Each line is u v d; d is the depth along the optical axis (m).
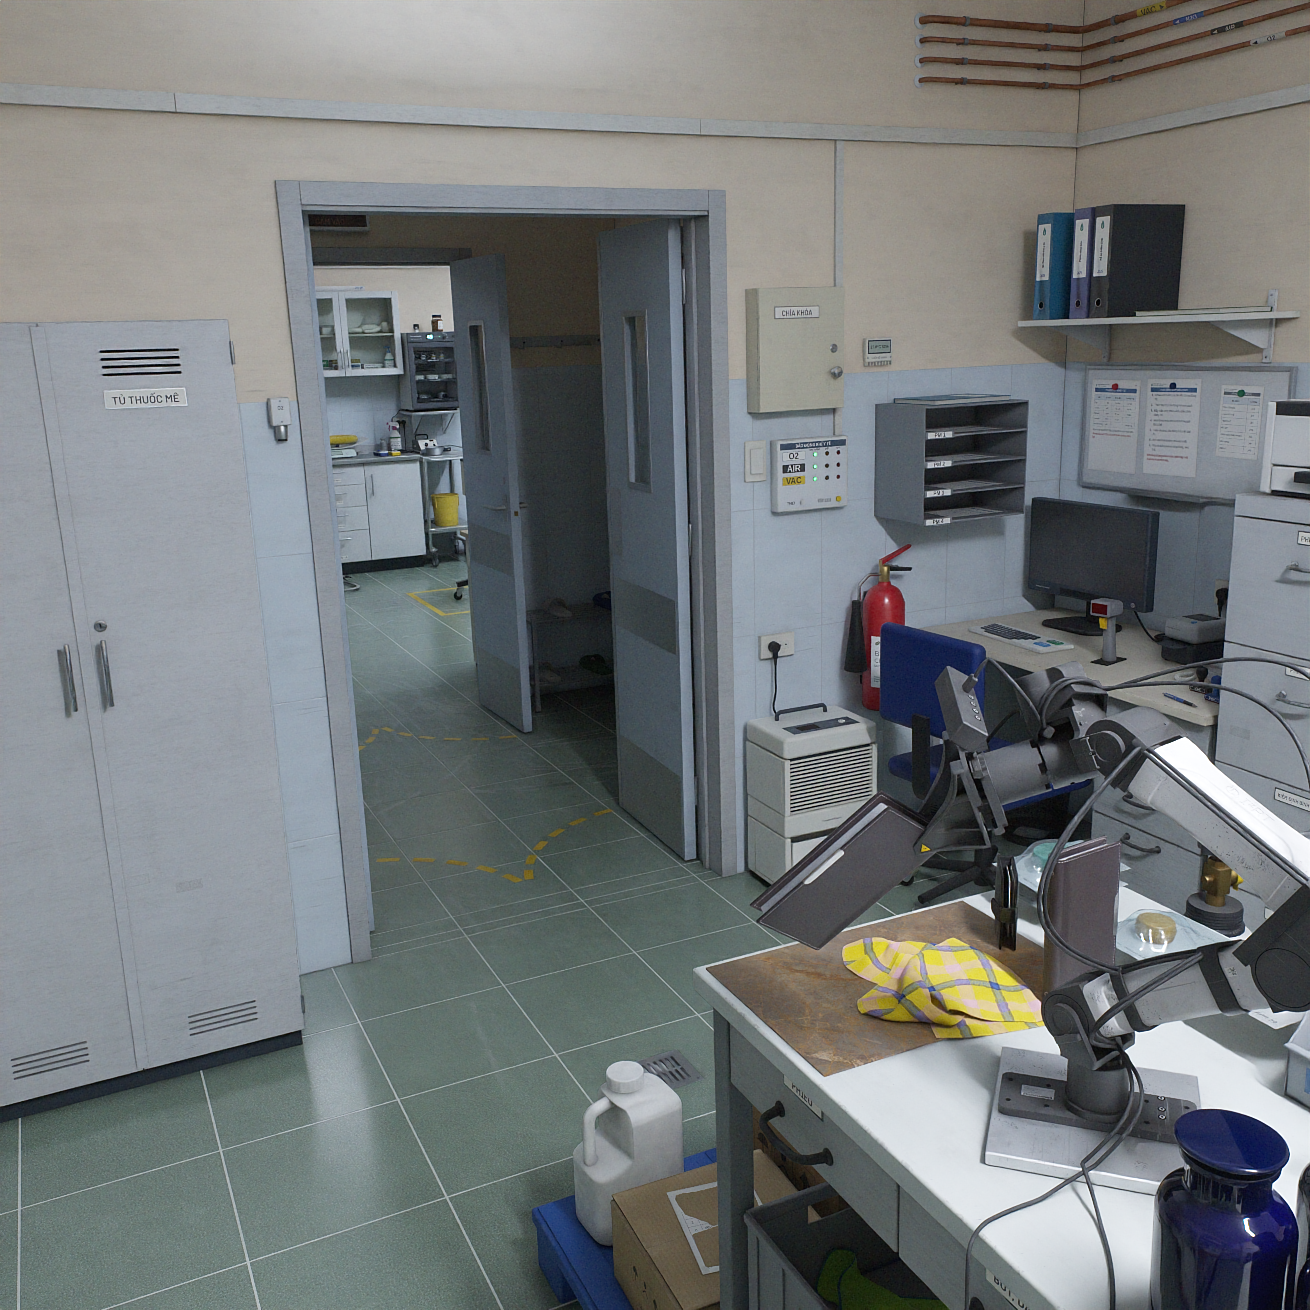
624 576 4.550
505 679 5.938
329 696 3.540
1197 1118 1.077
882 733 4.414
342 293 9.677
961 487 4.106
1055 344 4.392
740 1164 1.813
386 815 4.886
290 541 3.419
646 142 3.620
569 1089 3.081
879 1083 1.488
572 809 4.885
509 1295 2.435
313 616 3.486
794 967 1.755
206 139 3.141
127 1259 2.570
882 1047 1.556
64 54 2.981
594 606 6.366
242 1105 3.065
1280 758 3.108
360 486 9.779
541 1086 3.098
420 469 10.512
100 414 2.778
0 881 2.886
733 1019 1.671
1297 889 1.145
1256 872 1.180
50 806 2.898
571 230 6.042
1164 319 3.649
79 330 2.729
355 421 10.208
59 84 2.989
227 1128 2.979
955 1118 1.419
